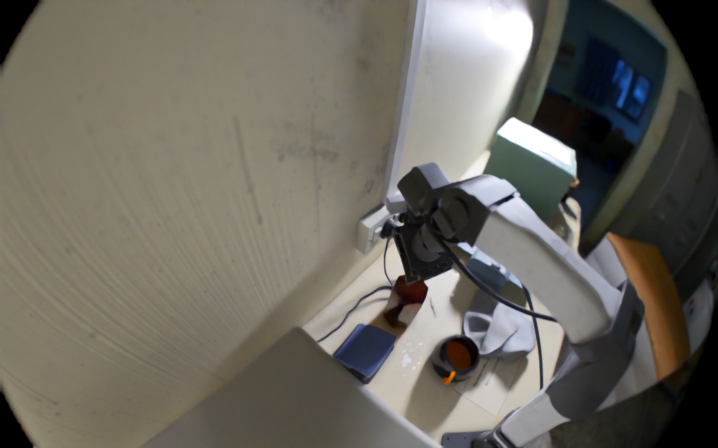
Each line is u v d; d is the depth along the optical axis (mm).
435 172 337
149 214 192
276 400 210
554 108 3392
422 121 506
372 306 641
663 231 866
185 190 212
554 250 196
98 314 180
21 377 86
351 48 263
